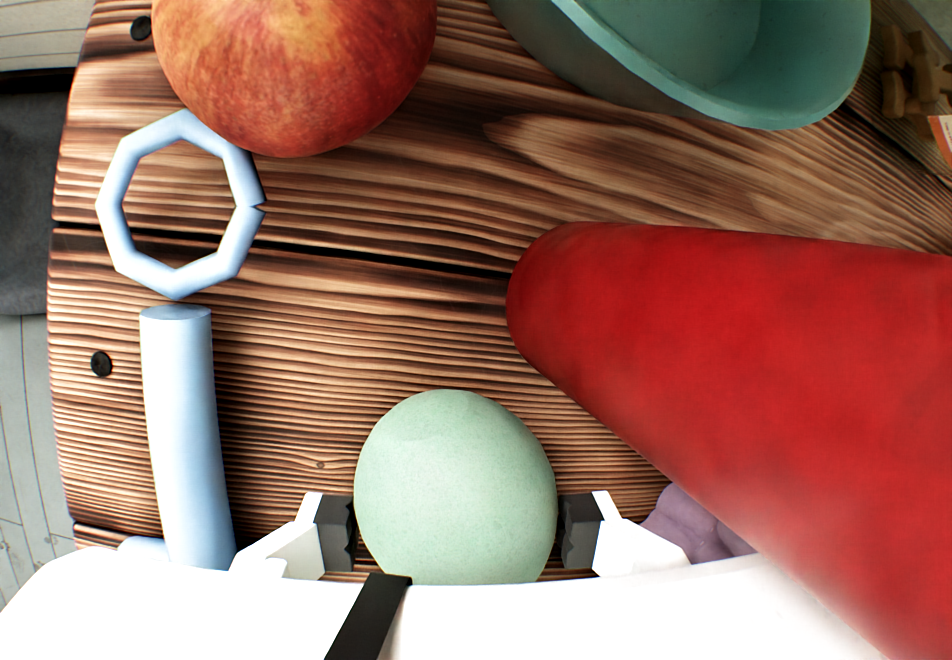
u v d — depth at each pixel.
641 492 0.200
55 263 0.125
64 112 0.607
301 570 0.120
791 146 0.185
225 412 0.151
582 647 0.079
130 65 0.119
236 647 0.072
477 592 0.094
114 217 0.113
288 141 0.098
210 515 0.134
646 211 0.173
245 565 0.104
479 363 0.169
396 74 0.095
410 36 0.091
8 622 0.055
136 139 0.109
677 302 0.082
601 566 0.132
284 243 0.148
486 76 0.150
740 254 0.077
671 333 0.080
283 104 0.086
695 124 0.171
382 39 0.086
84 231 0.127
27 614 0.060
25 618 0.059
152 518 0.151
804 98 0.124
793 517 0.051
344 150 0.144
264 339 0.150
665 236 0.103
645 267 0.097
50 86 0.646
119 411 0.141
